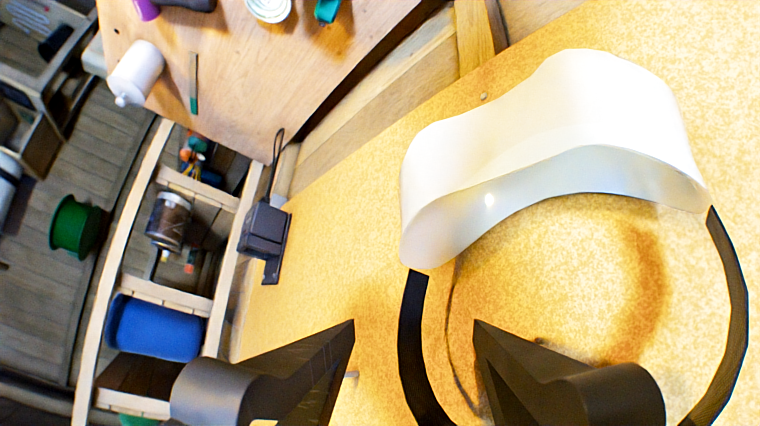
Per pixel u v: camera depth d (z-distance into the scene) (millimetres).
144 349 755
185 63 584
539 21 281
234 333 913
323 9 399
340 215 370
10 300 929
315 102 691
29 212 1105
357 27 493
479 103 232
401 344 156
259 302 545
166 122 869
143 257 1607
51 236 1021
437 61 428
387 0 439
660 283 97
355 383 241
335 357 96
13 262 984
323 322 319
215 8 437
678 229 96
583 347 117
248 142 880
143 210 1665
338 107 738
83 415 498
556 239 147
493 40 270
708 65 93
